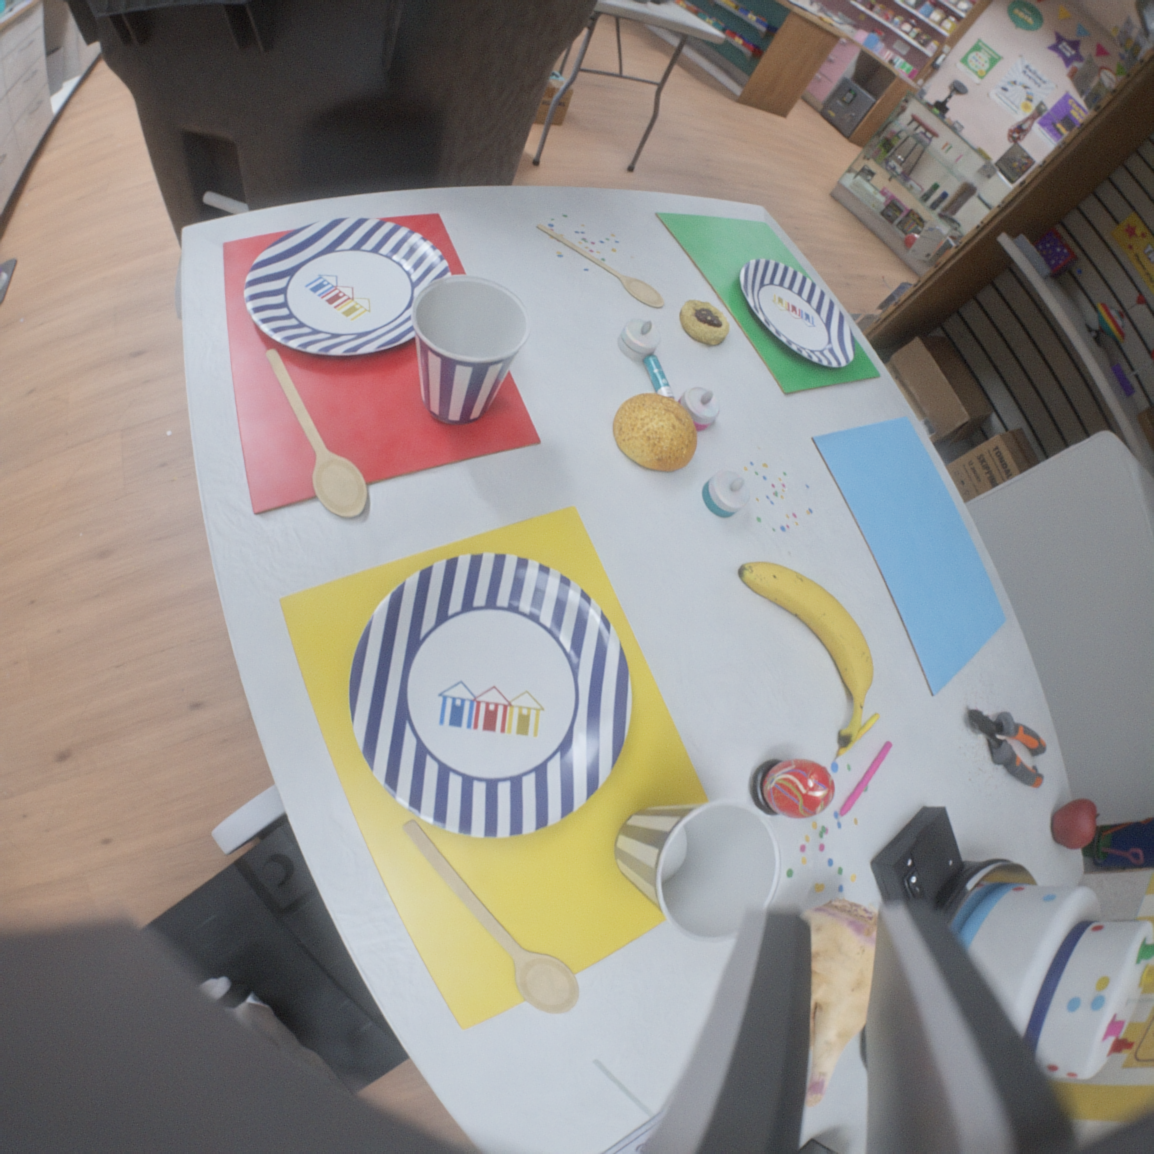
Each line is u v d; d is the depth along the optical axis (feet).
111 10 0.804
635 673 1.165
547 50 2.185
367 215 1.433
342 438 1.141
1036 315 4.479
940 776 1.365
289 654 0.967
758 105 9.748
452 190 1.586
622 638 1.184
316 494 1.074
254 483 1.041
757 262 1.877
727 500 1.350
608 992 0.906
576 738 1.065
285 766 0.891
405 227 1.371
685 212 1.969
